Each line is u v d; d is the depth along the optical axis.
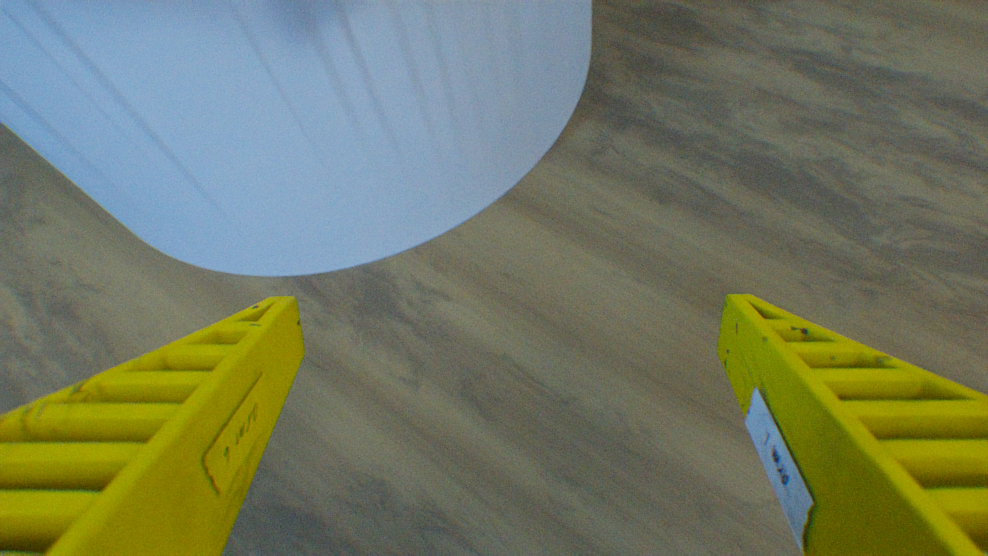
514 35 0.232
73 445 0.069
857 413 0.074
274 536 0.228
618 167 0.290
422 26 0.200
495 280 0.269
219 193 0.232
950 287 0.241
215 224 0.250
